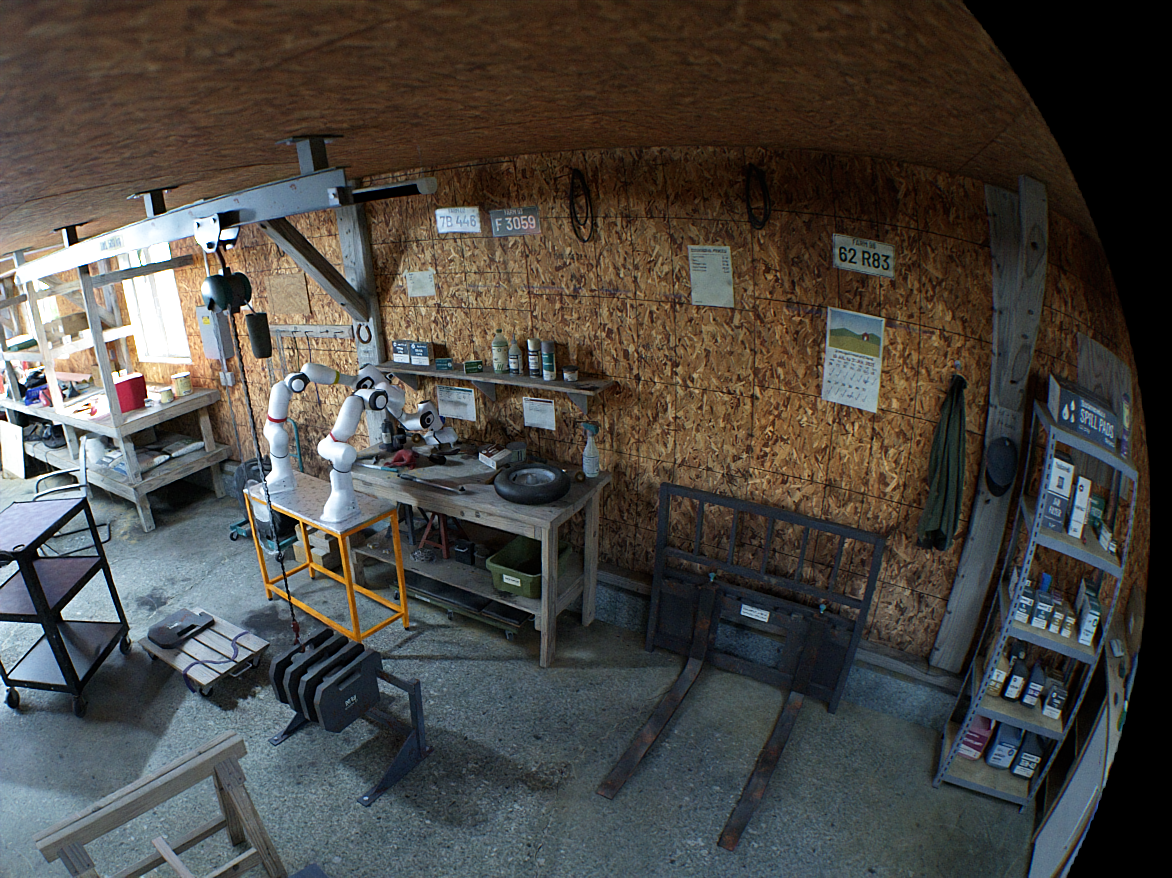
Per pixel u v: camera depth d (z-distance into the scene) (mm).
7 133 888
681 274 2630
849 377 2187
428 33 767
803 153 1919
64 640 3947
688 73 946
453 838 2484
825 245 2039
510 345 3528
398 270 3881
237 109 1175
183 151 1596
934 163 1329
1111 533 944
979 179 1256
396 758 2823
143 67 741
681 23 634
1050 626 1304
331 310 4450
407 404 4295
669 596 3115
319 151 1758
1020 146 505
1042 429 1429
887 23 362
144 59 705
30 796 2970
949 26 239
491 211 3234
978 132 635
